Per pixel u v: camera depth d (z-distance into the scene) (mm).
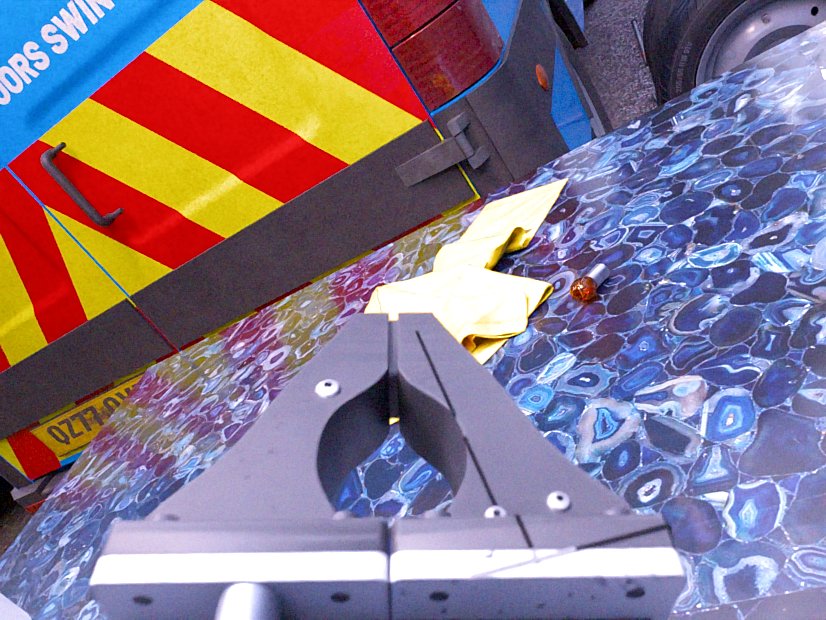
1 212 1591
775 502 369
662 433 452
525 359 611
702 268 565
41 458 2109
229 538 103
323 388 141
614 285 620
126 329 1708
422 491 550
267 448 129
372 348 153
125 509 865
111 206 1525
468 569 99
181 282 1588
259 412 859
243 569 99
